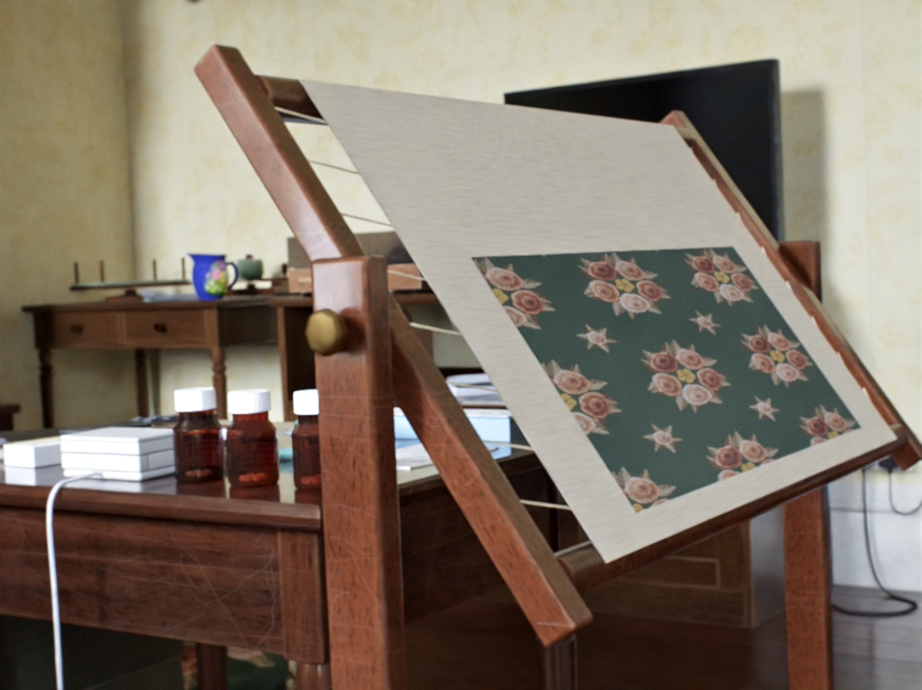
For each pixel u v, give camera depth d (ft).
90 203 14.630
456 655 9.606
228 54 2.816
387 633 2.580
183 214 14.708
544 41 12.291
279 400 14.190
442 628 10.332
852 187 10.940
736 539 9.960
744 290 3.980
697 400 3.330
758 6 11.239
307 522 3.515
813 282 4.434
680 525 2.913
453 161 3.203
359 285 2.543
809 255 4.432
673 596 10.269
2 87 13.725
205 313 12.556
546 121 3.727
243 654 7.629
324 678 3.642
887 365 10.893
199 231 14.606
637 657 9.372
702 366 3.467
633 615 10.462
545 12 12.266
